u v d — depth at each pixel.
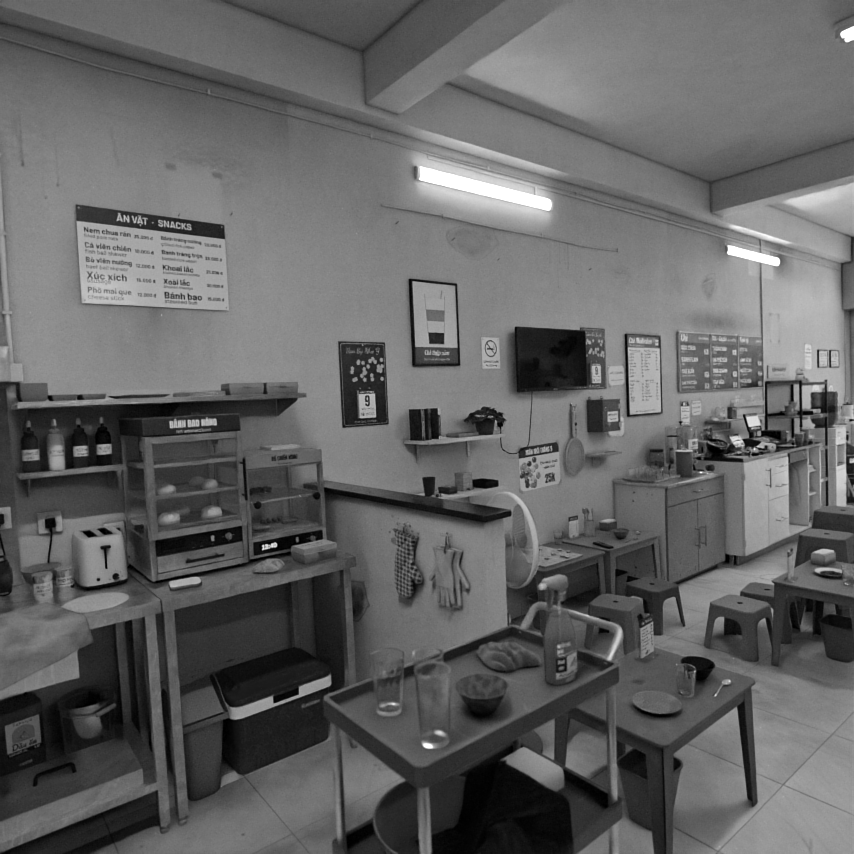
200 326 2.789
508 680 1.457
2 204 2.316
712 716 1.979
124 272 2.580
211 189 2.812
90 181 2.502
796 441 5.862
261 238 2.965
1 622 1.877
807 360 7.159
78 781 2.062
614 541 4.213
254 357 2.951
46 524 2.389
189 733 2.281
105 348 2.546
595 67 3.416
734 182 5.271
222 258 2.839
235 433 2.459
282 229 3.033
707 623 3.515
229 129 2.860
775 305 6.596
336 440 3.238
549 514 4.310
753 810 2.134
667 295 5.238
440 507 2.266
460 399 3.778
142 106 2.621
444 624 2.316
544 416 4.265
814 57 3.388
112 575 2.289
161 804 2.141
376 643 2.705
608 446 4.734
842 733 2.573
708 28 3.077
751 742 2.147
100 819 2.239
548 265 4.274
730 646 3.498
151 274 2.647
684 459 4.745
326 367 3.195
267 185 2.981
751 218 5.957
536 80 3.534
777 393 6.650
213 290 2.815
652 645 2.395
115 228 2.556
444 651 1.572
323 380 3.185
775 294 6.594
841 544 3.593
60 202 2.436
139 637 2.575
